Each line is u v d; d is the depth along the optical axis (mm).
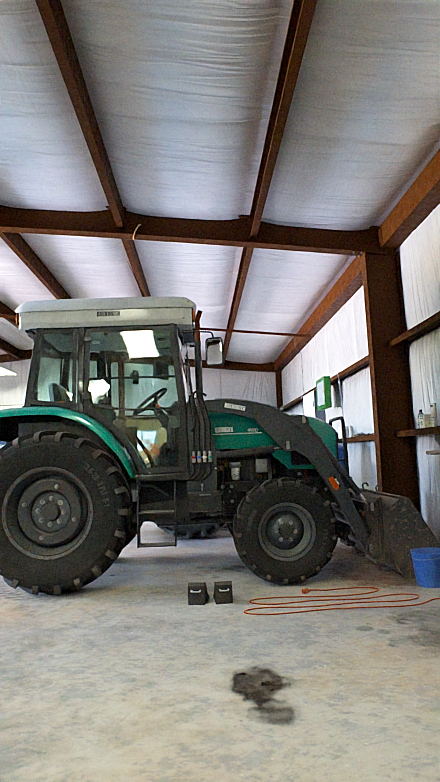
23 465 4019
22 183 5387
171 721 1994
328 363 9558
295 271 7518
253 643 2829
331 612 3323
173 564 5044
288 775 1610
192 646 2817
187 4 3078
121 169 5112
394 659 2507
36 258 7636
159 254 7205
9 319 10692
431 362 5292
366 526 4754
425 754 1679
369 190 5154
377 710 2007
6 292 9398
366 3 2977
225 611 3446
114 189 5334
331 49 3385
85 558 3940
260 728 1917
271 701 2134
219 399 4447
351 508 4371
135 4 3091
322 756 1709
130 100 4011
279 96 3961
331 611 3344
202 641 2890
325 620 3168
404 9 2985
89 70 3751
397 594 3643
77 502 4078
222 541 6307
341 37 3262
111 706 2132
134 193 5547
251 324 10705
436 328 5221
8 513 4047
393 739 1787
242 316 10195
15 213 5987
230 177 5112
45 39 3470
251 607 3515
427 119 4004
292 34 3339
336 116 4051
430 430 4910
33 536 4033
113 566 5032
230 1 3043
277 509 4172
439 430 4720
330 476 4398
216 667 2517
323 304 8937
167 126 4319
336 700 2114
